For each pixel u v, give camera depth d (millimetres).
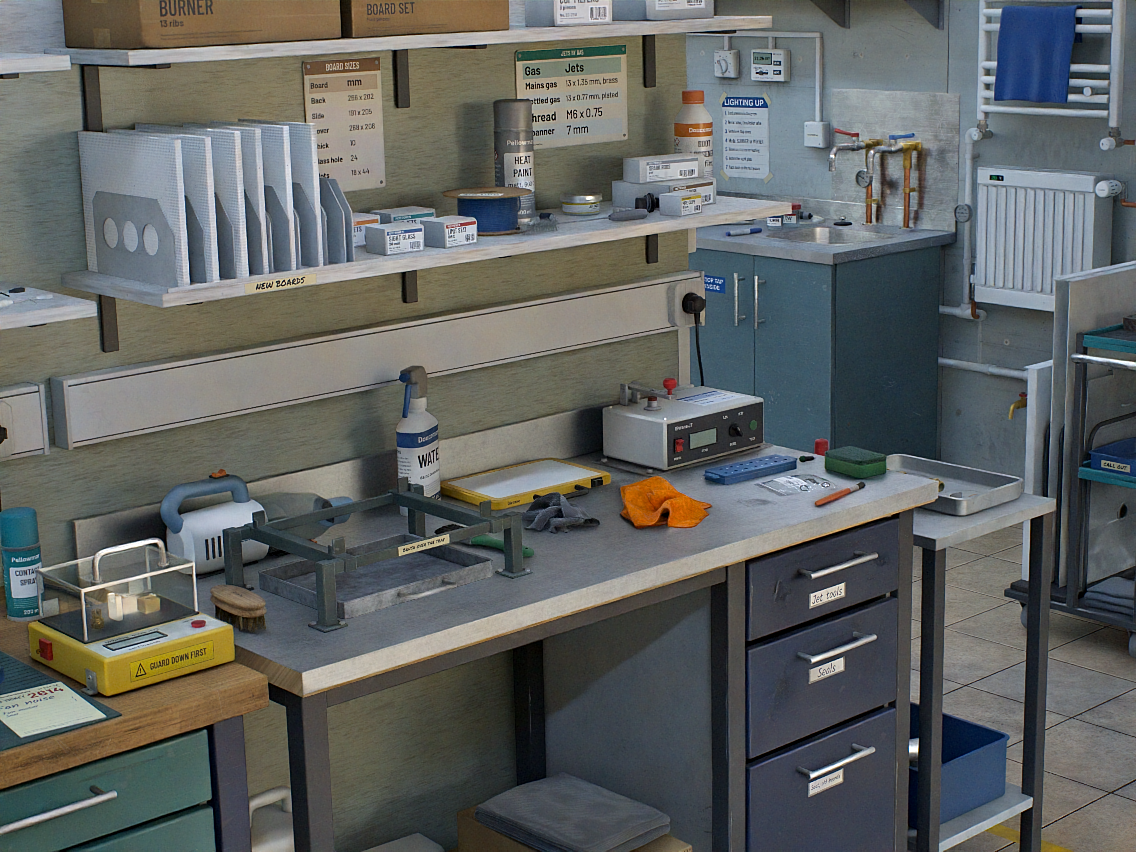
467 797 3570
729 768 3170
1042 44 5623
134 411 2944
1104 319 5017
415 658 2648
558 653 3510
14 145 2793
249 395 3076
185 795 2483
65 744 2310
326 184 2888
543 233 3164
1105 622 4909
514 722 3620
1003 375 6025
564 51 3445
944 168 6109
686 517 3162
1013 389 6059
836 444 5892
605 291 3554
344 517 3106
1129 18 5546
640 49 3570
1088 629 5158
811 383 5892
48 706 2388
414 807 3489
